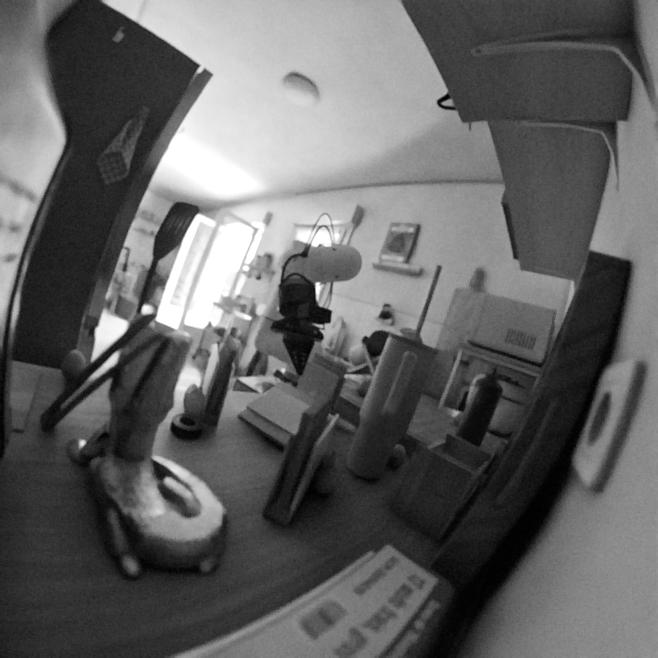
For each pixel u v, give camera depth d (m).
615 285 0.180
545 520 0.176
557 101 0.219
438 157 1.857
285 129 2.126
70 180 0.640
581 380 0.186
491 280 1.736
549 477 0.246
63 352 0.756
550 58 0.174
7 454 0.155
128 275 4.865
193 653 0.074
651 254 0.123
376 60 1.182
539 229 0.644
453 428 0.844
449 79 0.263
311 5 0.905
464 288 1.849
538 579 0.113
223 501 0.277
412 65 1.142
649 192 0.130
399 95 1.397
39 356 0.687
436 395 1.730
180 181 4.334
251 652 0.086
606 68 0.146
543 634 0.064
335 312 2.552
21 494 0.133
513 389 1.088
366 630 0.118
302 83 1.476
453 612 0.160
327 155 2.372
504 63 0.208
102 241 0.786
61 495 0.164
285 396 0.573
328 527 0.299
